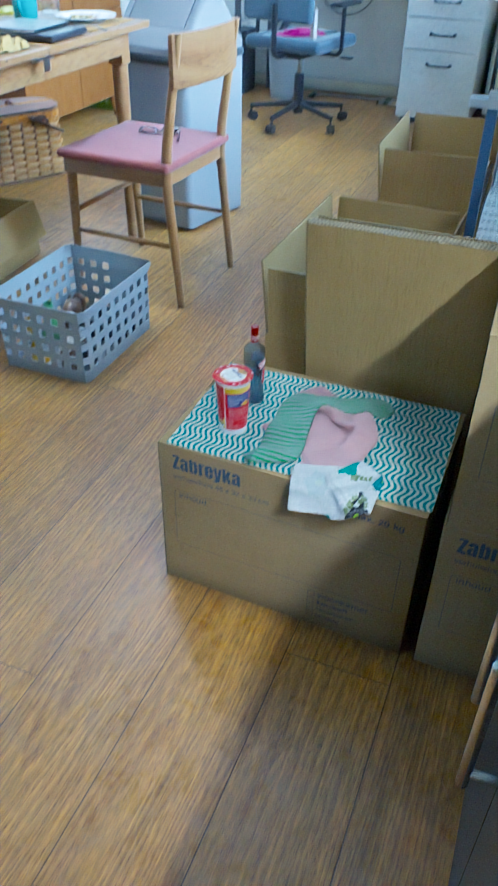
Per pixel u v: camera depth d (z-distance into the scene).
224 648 1.376
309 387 1.478
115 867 1.068
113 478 1.766
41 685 1.308
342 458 1.270
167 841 1.097
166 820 1.122
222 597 1.475
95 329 2.060
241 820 1.123
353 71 5.034
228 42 2.241
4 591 1.481
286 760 1.201
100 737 1.230
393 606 1.311
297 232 1.743
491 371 0.994
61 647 1.374
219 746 1.220
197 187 2.950
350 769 1.190
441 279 1.304
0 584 1.495
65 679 1.319
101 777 1.175
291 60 4.770
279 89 4.887
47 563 1.543
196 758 1.202
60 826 1.113
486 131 1.620
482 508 1.122
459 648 1.303
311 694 1.300
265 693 1.301
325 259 1.366
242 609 1.451
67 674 1.327
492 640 0.695
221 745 1.221
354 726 1.252
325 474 1.239
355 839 1.103
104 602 1.461
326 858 1.081
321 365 1.533
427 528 1.229
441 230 1.875
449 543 1.183
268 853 1.085
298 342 1.651
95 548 1.580
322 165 3.775
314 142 4.114
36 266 2.222
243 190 3.450
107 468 1.796
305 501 1.233
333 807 1.141
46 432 1.911
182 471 1.345
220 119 2.452
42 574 1.518
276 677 1.327
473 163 2.230
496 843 0.652
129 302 2.203
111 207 3.248
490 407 1.024
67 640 1.387
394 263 1.318
